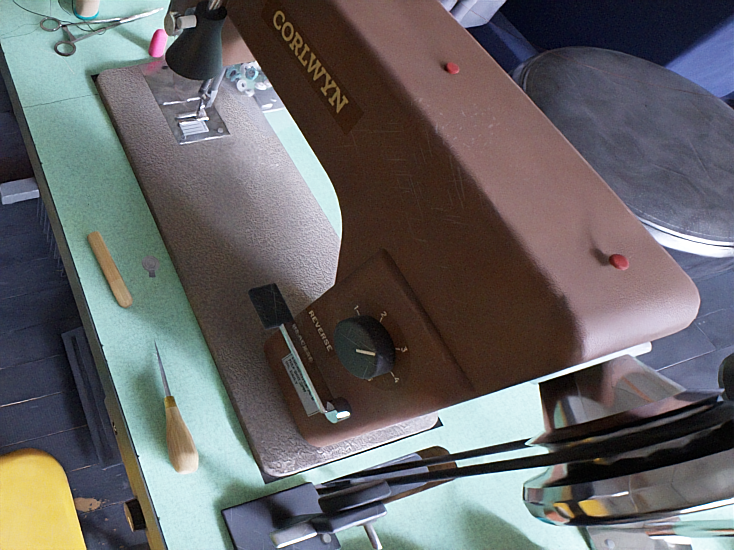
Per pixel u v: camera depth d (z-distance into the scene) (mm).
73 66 682
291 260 537
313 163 608
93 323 512
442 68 303
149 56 693
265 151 606
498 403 471
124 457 530
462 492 434
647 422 219
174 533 421
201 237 549
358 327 336
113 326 510
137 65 673
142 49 700
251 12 409
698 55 916
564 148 275
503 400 472
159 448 454
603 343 228
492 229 256
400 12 327
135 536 1058
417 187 295
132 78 662
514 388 478
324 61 345
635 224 251
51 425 1168
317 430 425
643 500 205
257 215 563
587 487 223
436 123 282
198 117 627
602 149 613
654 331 233
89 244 554
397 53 308
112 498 1094
